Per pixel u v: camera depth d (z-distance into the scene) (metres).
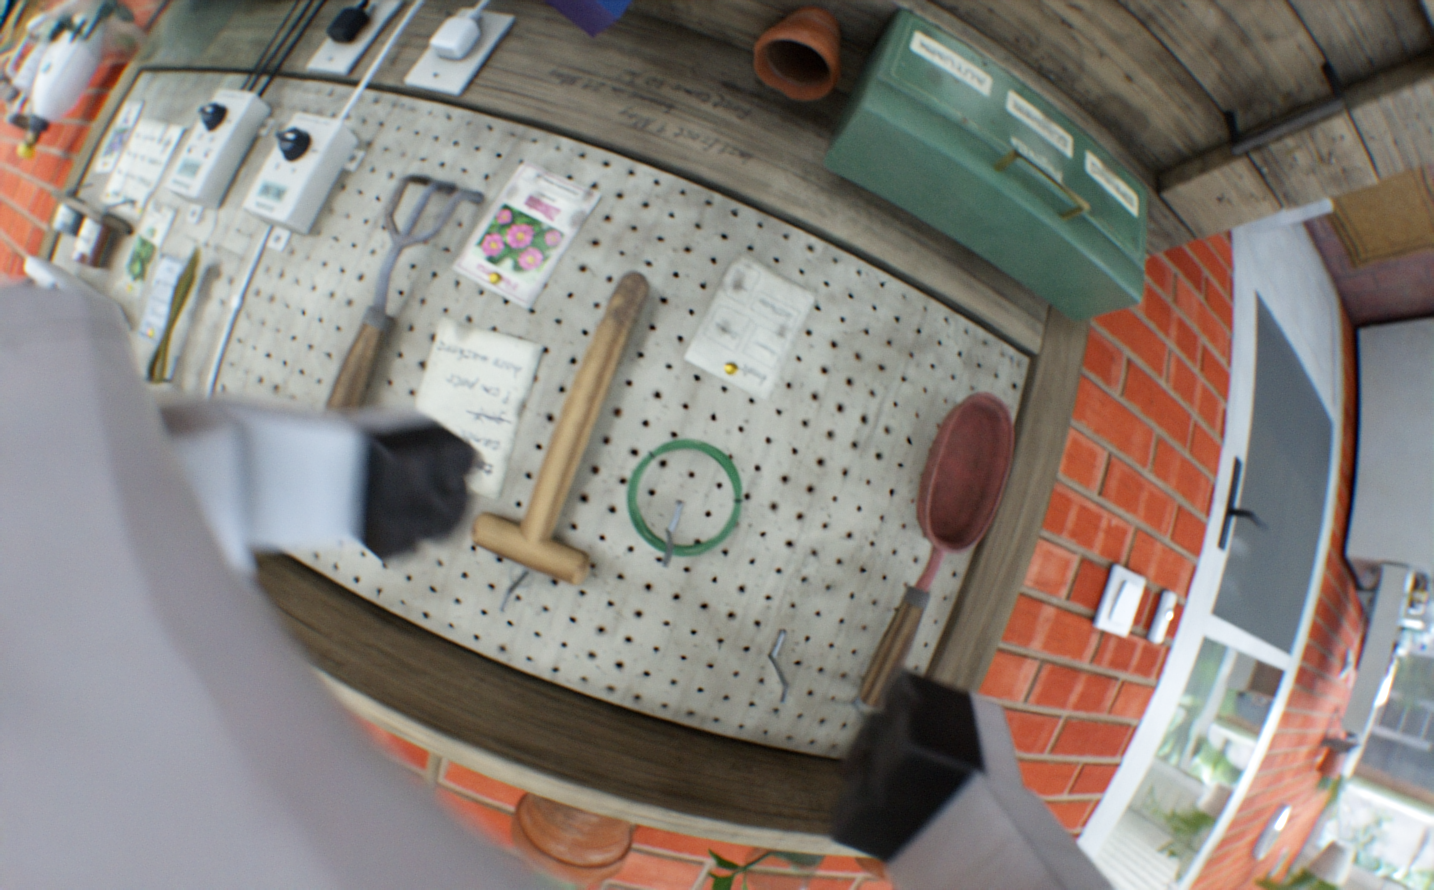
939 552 0.405
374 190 0.352
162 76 0.266
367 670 0.275
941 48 0.290
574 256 0.387
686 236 0.402
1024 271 0.377
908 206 0.368
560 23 0.368
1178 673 0.582
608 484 0.393
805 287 0.420
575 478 0.389
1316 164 0.170
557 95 0.370
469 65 0.345
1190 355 0.570
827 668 0.425
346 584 0.352
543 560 0.350
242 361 0.330
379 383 0.359
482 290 0.412
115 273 0.278
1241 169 0.235
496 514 0.378
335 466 0.056
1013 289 0.446
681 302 0.402
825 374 0.423
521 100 0.365
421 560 0.366
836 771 0.410
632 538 0.396
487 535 0.343
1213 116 0.231
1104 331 0.533
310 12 0.310
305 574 0.337
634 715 0.396
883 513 0.432
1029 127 0.303
